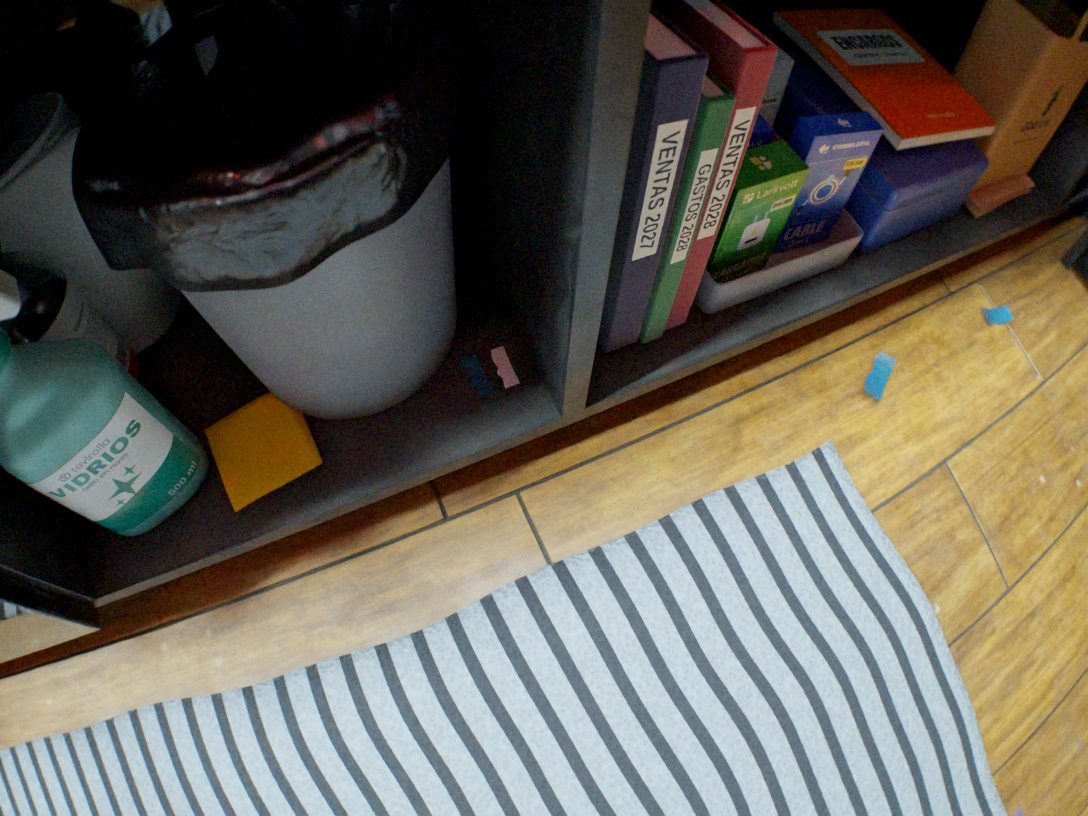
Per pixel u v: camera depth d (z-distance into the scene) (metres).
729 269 0.461
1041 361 0.554
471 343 0.463
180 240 0.220
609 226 0.267
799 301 0.482
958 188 0.476
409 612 0.455
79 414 0.277
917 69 0.439
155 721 0.398
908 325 0.569
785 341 0.559
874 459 0.506
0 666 0.405
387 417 0.437
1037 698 0.393
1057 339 0.568
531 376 0.451
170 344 0.466
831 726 0.401
